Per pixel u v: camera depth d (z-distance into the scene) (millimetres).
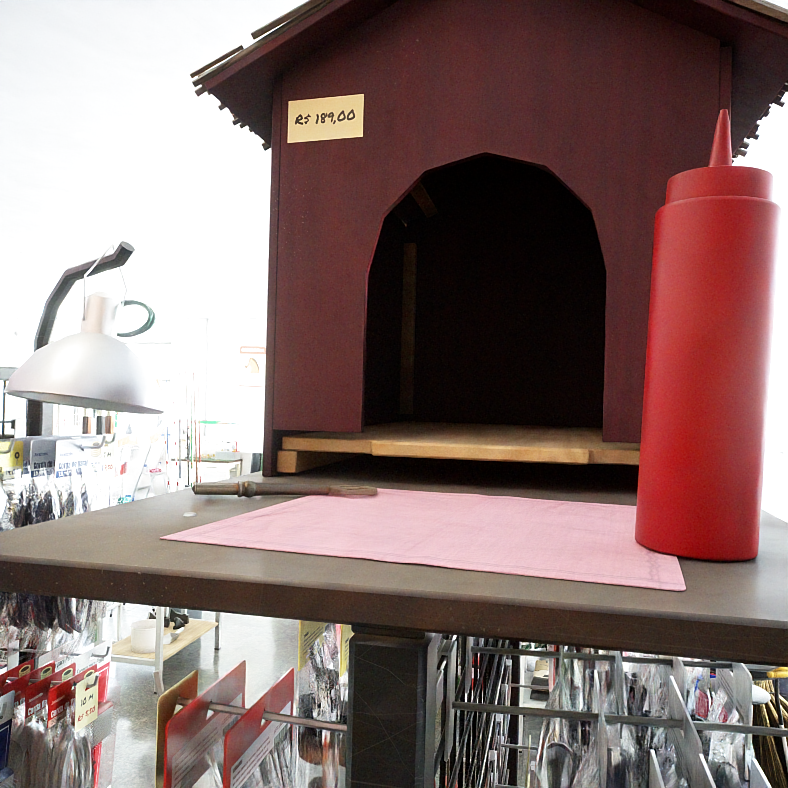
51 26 2239
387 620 266
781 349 9192
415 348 1131
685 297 331
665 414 336
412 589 266
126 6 2111
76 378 908
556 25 570
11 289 8263
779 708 3204
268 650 5318
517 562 311
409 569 297
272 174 619
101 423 4934
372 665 272
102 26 2231
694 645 243
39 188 4057
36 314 10986
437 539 357
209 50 2368
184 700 412
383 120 599
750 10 508
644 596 265
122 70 2534
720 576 299
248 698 4470
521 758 3811
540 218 1092
